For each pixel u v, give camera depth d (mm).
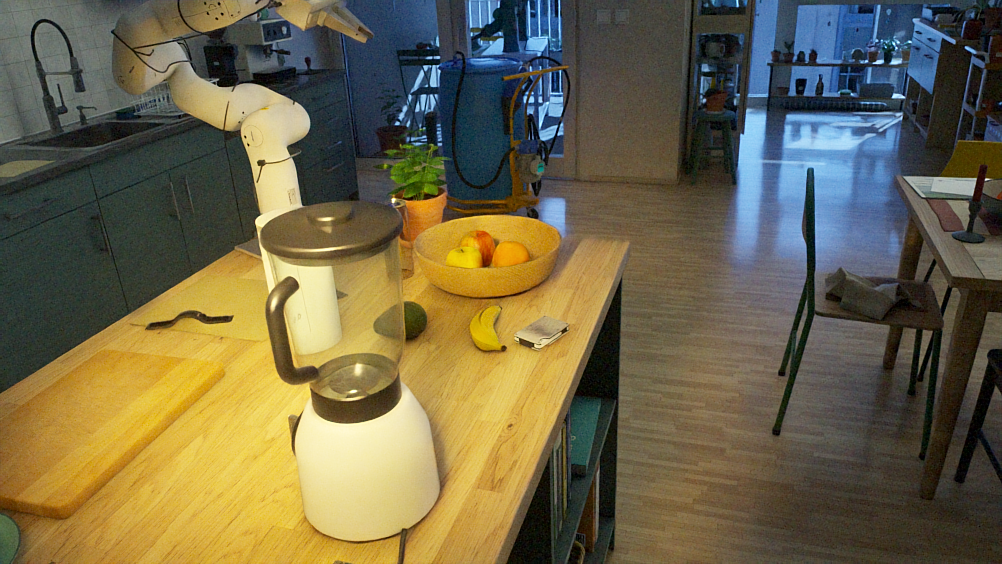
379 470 807
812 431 2467
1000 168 2726
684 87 5006
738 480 2264
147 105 3339
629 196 4834
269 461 995
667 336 3110
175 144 3157
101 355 1243
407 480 832
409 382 1163
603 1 4673
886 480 2225
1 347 2453
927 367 2789
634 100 4871
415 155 1644
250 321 1379
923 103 5928
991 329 3027
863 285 2238
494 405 1094
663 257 3883
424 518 882
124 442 1011
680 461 2361
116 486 959
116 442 1012
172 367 1195
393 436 816
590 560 1844
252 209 3712
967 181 2468
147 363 1211
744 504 2166
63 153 2758
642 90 4828
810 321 2274
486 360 1214
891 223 4182
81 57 3335
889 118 6535
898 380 2719
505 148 4395
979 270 1840
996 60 4524
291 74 4211
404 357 1235
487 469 960
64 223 2654
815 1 6711
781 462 2330
